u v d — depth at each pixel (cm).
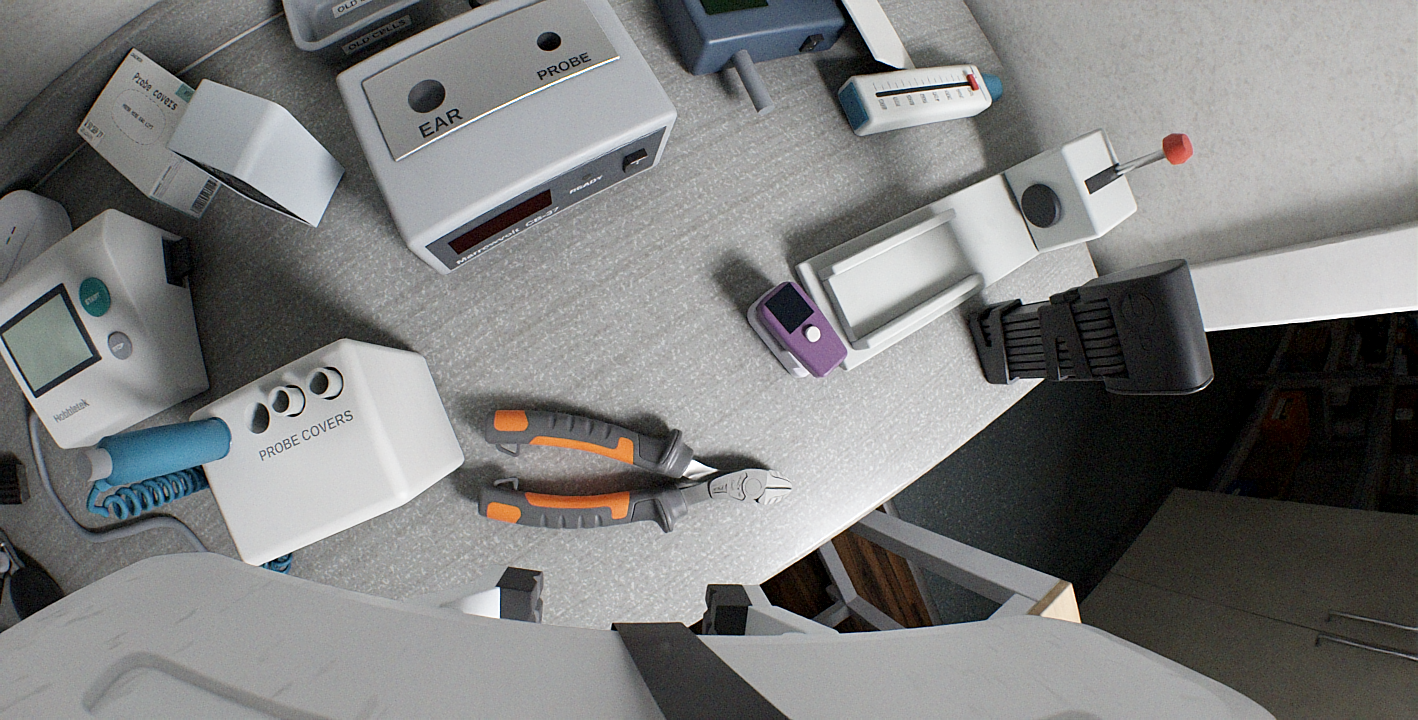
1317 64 18.5
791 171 35.3
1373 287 19.8
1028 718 6.0
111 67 17.9
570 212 31.1
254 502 15.7
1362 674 53.2
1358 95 16.6
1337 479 146.3
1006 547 148.7
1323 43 17.3
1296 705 62.2
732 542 32.7
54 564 18.1
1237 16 22.2
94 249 15.6
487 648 7.1
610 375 31.2
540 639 7.7
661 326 32.2
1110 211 34.2
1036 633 8.8
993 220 39.0
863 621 110.3
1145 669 6.3
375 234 27.7
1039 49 39.6
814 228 35.5
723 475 31.2
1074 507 158.7
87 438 18.6
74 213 20.3
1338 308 23.0
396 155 21.4
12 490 16.5
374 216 27.7
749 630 12.0
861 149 37.0
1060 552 156.2
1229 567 112.7
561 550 29.8
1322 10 16.2
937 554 64.2
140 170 18.5
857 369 35.7
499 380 29.4
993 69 42.0
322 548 25.6
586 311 31.1
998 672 7.4
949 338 38.1
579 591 29.9
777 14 30.8
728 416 33.1
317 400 16.9
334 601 7.1
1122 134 36.5
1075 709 6.0
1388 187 17.0
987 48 42.1
